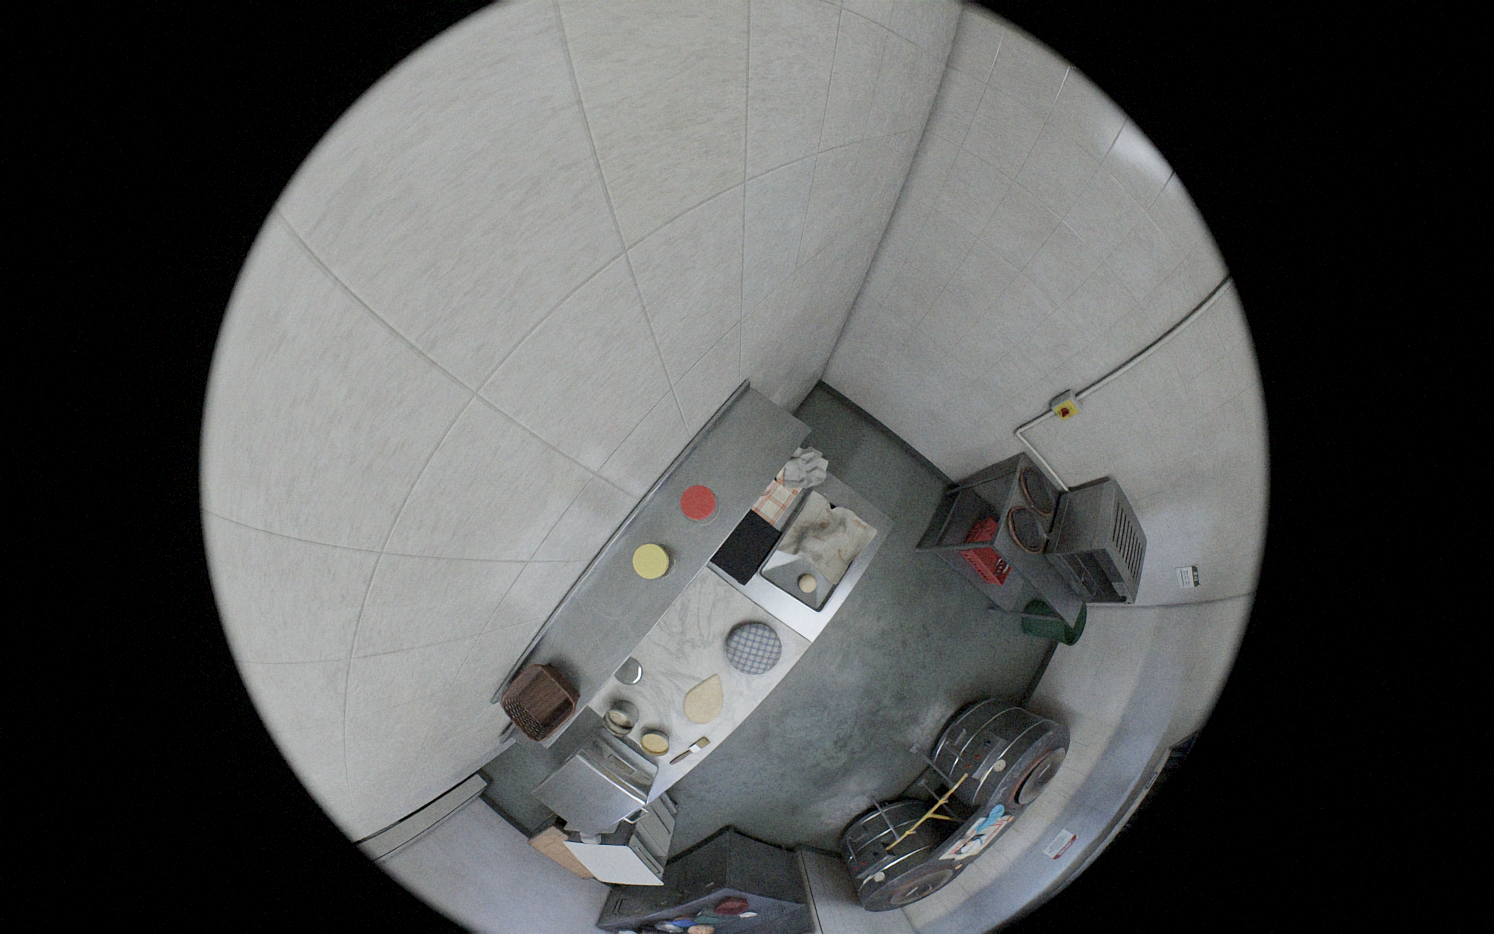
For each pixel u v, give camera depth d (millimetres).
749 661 1007
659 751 938
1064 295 619
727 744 1696
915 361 1493
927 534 2056
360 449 135
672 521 796
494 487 315
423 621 279
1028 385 1046
